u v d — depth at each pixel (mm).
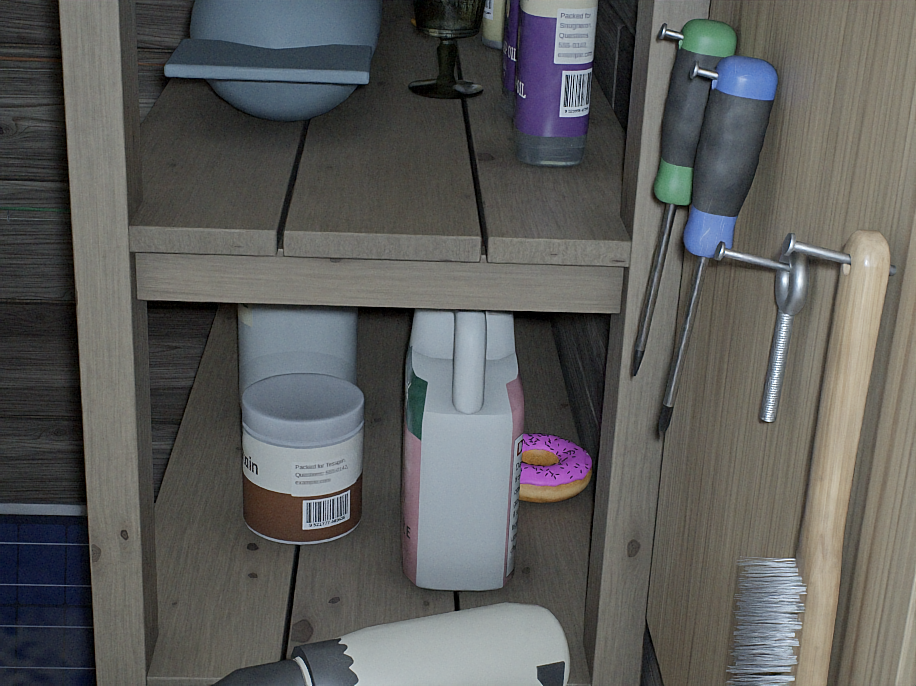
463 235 1035
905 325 555
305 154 1208
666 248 887
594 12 1164
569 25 1156
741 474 802
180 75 1113
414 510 1263
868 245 556
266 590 1280
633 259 1040
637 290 1049
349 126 1297
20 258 2232
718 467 857
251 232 1027
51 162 2178
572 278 1066
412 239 1032
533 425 1605
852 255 561
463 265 1059
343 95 1263
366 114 1339
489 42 1631
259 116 1270
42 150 2171
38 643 2199
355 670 769
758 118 744
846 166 632
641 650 1161
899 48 570
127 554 1115
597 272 1064
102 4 964
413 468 1252
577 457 1461
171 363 2302
